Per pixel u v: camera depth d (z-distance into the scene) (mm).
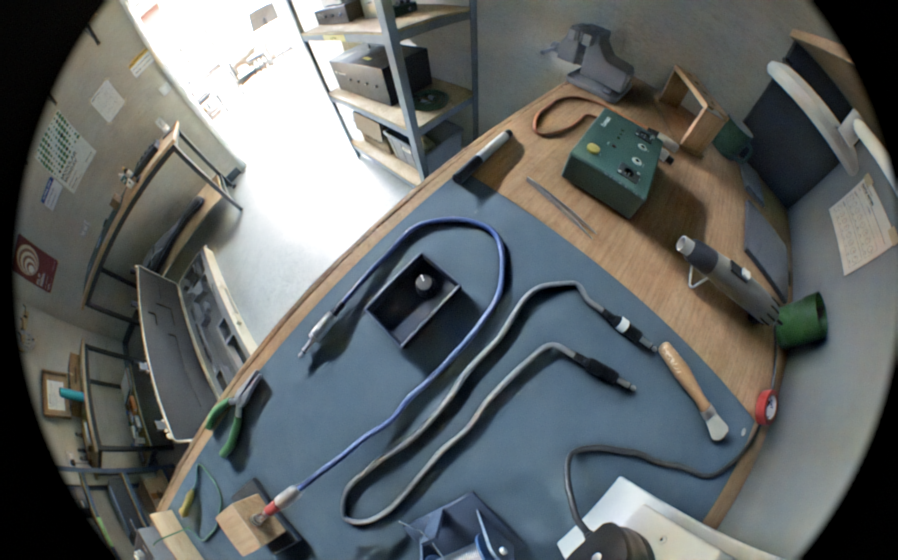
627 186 254
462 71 933
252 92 2659
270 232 1438
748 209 283
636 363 227
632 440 195
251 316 1221
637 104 408
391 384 238
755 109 239
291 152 1751
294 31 1120
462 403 228
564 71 646
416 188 330
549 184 321
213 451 197
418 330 240
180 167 1191
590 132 291
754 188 306
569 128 362
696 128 294
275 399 232
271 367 247
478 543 133
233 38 2268
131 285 1077
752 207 283
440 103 915
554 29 534
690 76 287
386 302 267
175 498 141
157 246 1151
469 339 246
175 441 469
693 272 261
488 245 289
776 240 252
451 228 300
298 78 2486
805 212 214
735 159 323
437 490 194
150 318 776
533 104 397
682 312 243
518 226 296
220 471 186
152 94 613
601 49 345
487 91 949
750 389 185
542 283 268
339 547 160
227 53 2411
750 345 209
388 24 475
